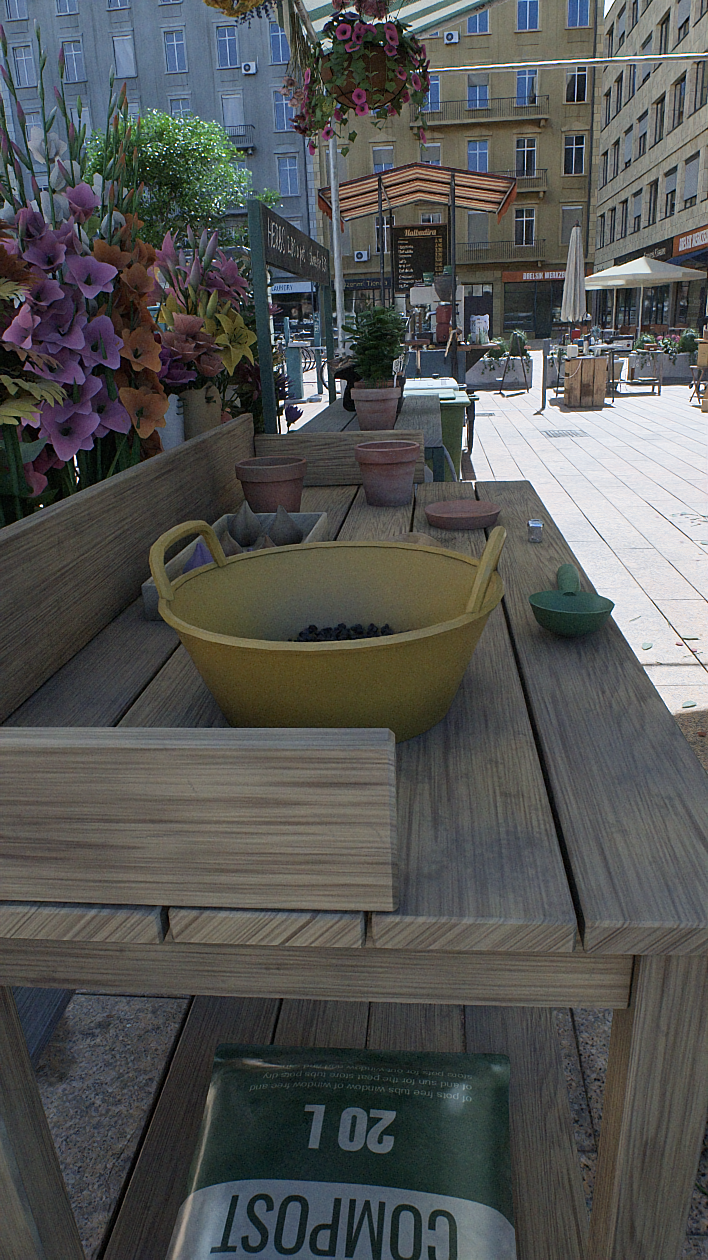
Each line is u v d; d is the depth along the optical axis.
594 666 0.699
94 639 0.815
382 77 2.495
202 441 1.197
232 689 0.562
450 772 0.544
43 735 0.399
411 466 1.338
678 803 0.497
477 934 0.411
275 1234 0.685
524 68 3.716
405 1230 0.686
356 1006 1.058
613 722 0.601
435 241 7.488
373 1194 0.715
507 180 5.764
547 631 0.782
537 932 0.408
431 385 3.624
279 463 1.287
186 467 1.119
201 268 1.749
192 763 0.390
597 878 0.434
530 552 1.051
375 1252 0.667
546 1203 0.804
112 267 1.111
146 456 1.266
